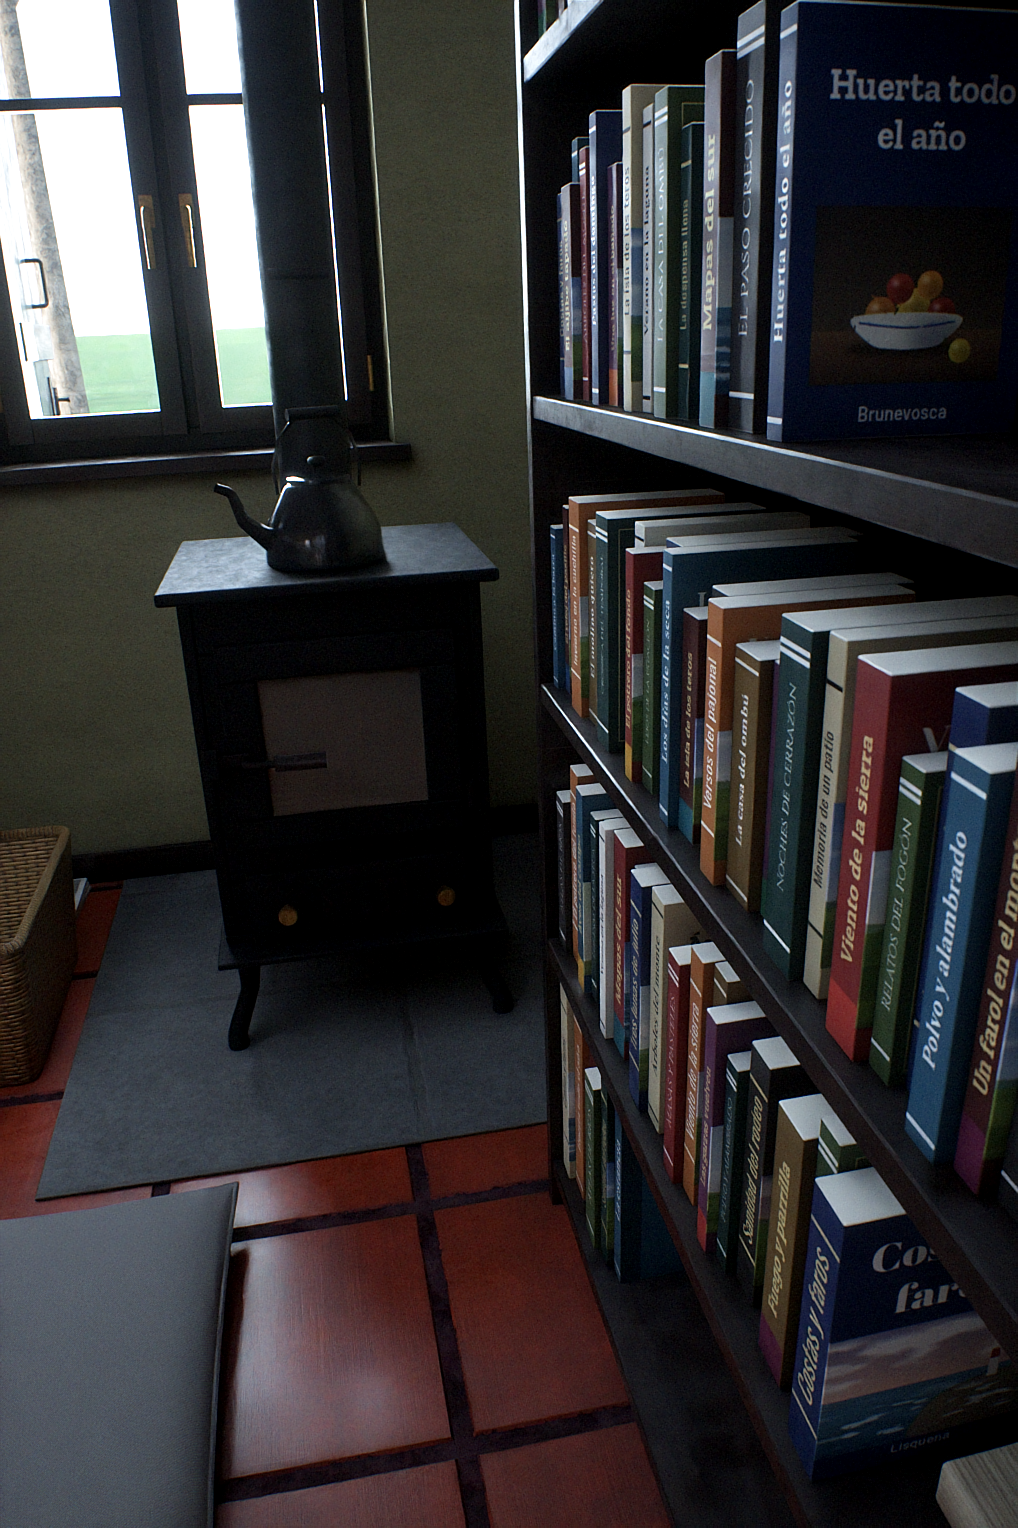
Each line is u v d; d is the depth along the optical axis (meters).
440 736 1.645
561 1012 1.317
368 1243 1.392
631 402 0.802
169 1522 0.952
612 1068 1.057
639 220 0.757
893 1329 0.619
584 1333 1.251
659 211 0.698
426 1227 1.419
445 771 1.667
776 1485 0.990
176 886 2.329
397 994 1.918
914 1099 0.492
